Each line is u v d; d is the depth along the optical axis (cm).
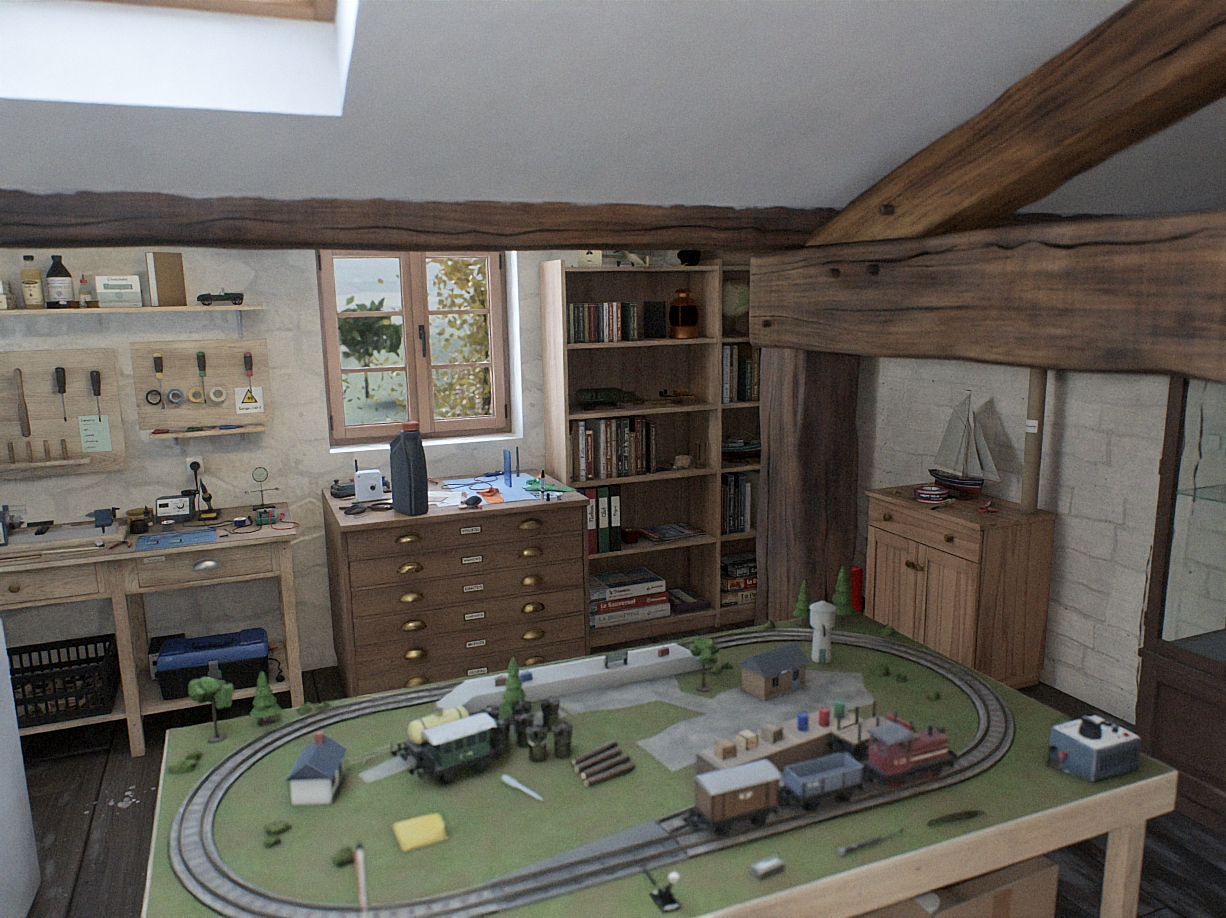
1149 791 172.6
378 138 175.1
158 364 370.6
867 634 245.8
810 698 208.2
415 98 164.2
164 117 158.1
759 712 201.7
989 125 182.0
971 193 187.8
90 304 346.6
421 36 147.7
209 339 382.0
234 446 393.1
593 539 431.6
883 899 150.4
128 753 347.1
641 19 152.2
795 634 243.4
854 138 205.7
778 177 219.2
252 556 348.5
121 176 174.1
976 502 400.1
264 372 390.9
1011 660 384.4
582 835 157.4
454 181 196.3
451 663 371.4
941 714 199.5
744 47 164.7
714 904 139.3
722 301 448.3
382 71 155.0
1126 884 178.8
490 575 371.4
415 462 351.6
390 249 210.2
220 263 378.9
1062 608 383.8
